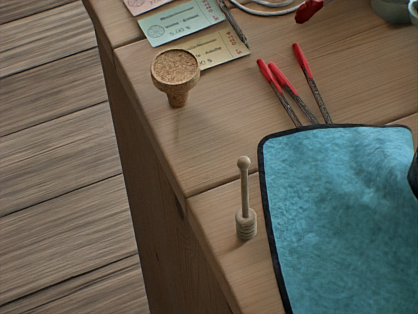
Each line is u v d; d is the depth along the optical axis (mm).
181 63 1105
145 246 1610
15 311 2069
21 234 2175
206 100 1141
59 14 2551
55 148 2305
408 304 972
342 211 1027
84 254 2137
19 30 2526
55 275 2112
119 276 2101
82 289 2089
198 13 1219
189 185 1075
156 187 1293
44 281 2106
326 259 1007
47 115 2363
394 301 973
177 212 1203
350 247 1010
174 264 1371
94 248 2144
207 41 1191
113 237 2157
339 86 1142
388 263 991
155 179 1278
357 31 1189
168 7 1230
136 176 1436
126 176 1541
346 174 1052
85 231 2170
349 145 1077
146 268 1698
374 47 1173
